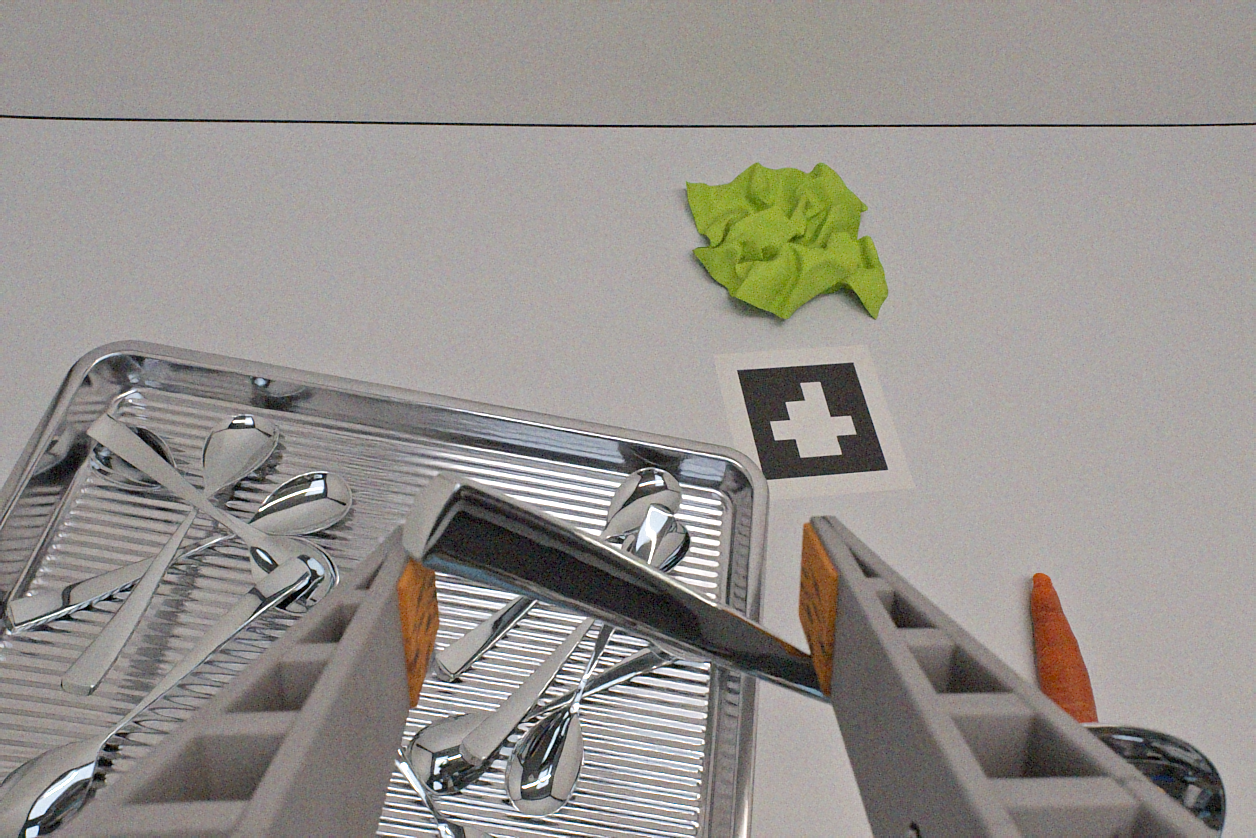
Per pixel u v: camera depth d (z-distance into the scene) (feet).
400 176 1.758
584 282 1.687
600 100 1.842
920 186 1.926
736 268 1.661
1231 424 1.708
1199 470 1.646
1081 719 1.314
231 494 1.392
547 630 1.346
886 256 1.814
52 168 1.661
